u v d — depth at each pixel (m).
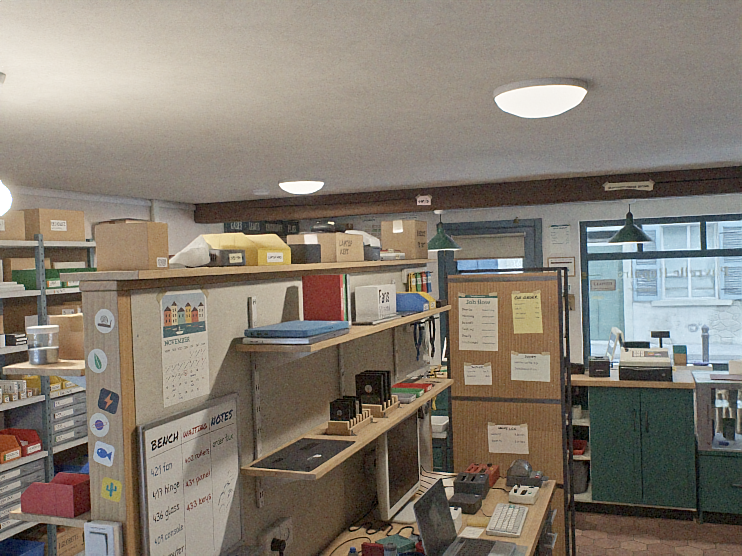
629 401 4.921
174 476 1.775
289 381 2.392
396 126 2.934
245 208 6.071
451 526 2.600
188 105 2.418
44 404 4.158
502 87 2.290
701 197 6.804
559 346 3.750
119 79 2.055
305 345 1.976
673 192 4.927
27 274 4.247
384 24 1.655
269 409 2.259
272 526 2.241
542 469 3.802
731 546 4.445
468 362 3.920
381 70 2.056
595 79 2.253
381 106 2.540
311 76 2.096
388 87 2.263
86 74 1.990
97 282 1.628
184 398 1.841
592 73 2.176
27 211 4.220
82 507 1.720
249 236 2.370
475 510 2.896
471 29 1.713
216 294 1.993
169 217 5.921
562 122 2.974
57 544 4.276
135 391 1.665
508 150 3.716
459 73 2.121
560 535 3.781
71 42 1.706
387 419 2.618
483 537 2.654
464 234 7.597
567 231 7.231
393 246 3.675
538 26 1.708
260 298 2.223
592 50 1.928
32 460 4.053
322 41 1.766
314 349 1.989
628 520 4.932
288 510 2.362
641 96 2.525
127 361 1.642
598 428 4.997
